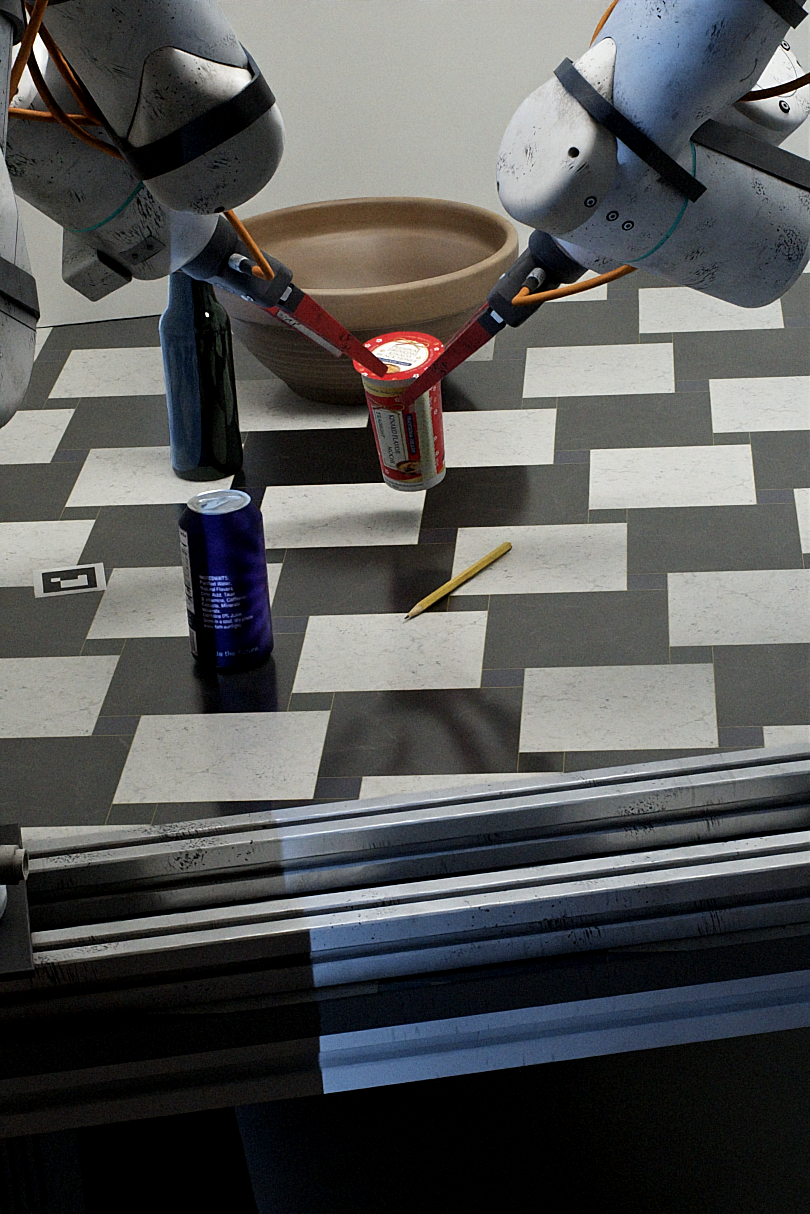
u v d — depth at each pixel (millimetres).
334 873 1874
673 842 1904
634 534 2371
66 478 2557
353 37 2870
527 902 1772
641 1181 2488
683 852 1812
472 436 2590
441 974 1779
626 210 1977
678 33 1929
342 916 1767
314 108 2890
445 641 2208
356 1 2857
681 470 2489
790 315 2830
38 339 2900
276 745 2069
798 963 1803
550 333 2825
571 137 1952
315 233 2812
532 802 1883
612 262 2168
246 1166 2543
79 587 2340
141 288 2932
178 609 2291
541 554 2346
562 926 1789
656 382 2685
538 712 2091
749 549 2330
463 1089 2630
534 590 2283
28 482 2554
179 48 1905
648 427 2584
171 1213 2487
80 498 2513
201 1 1909
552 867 1805
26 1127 1774
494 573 2317
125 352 2849
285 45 2863
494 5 2879
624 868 1801
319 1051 1786
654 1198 2466
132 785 2027
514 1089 2625
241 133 1945
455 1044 1808
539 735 2059
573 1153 2531
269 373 2770
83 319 2935
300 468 2545
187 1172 2540
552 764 2018
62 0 1859
